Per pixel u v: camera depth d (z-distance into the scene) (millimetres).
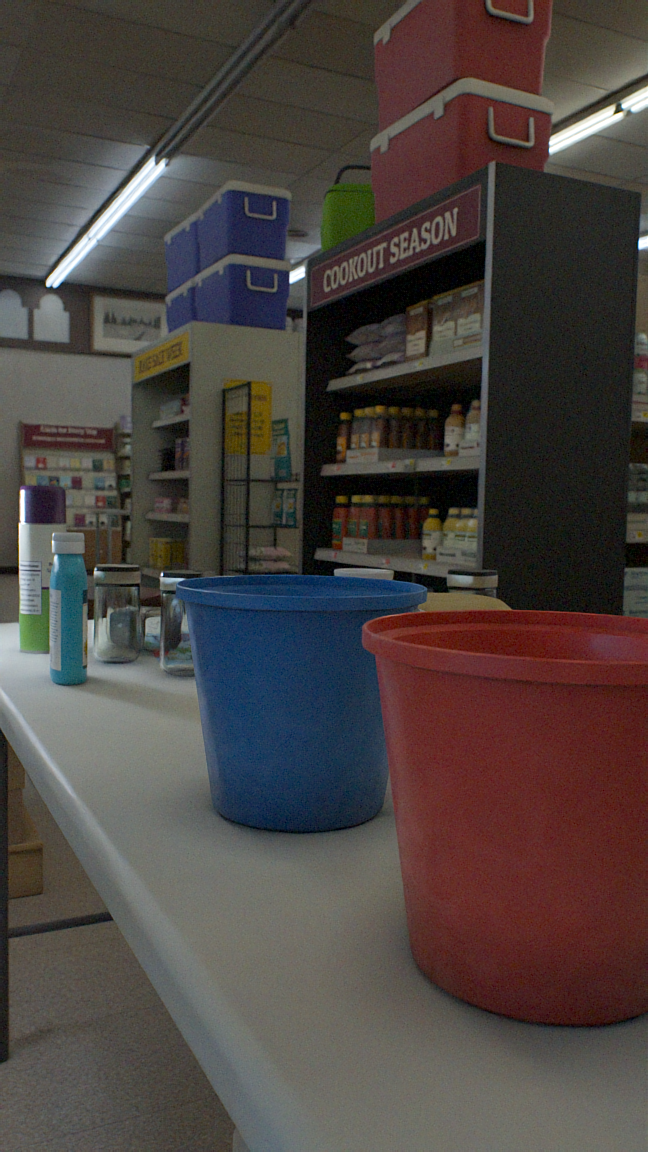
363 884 545
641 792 376
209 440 5025
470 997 410
